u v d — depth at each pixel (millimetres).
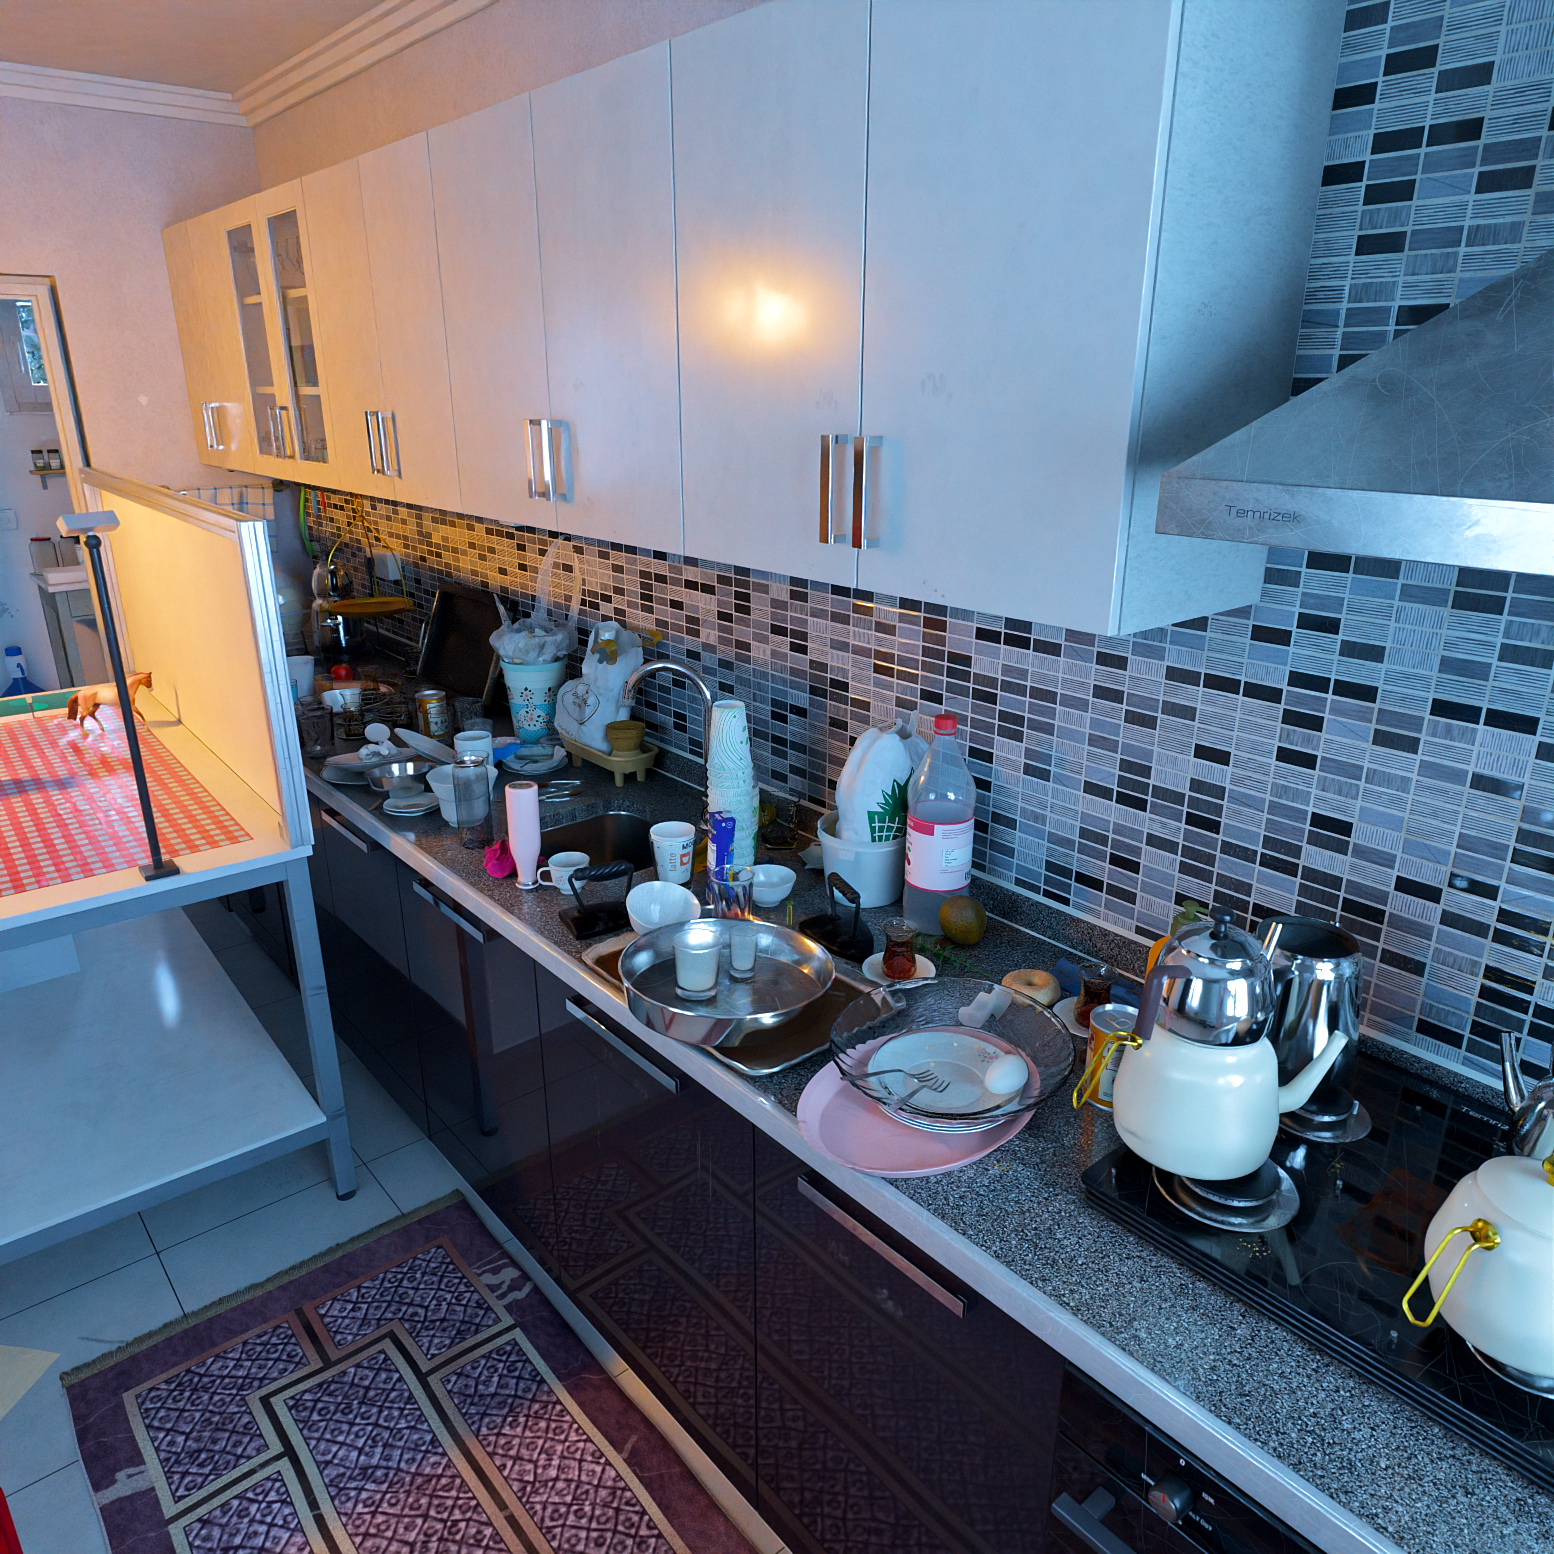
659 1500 1870
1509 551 805
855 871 1899
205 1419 2018
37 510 5250
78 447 3610
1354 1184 1208
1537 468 806
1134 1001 1608
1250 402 1308
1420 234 1220
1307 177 1263
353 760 2604
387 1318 2234
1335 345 1310
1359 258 1271
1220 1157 1143
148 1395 2066
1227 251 1201
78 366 3555
